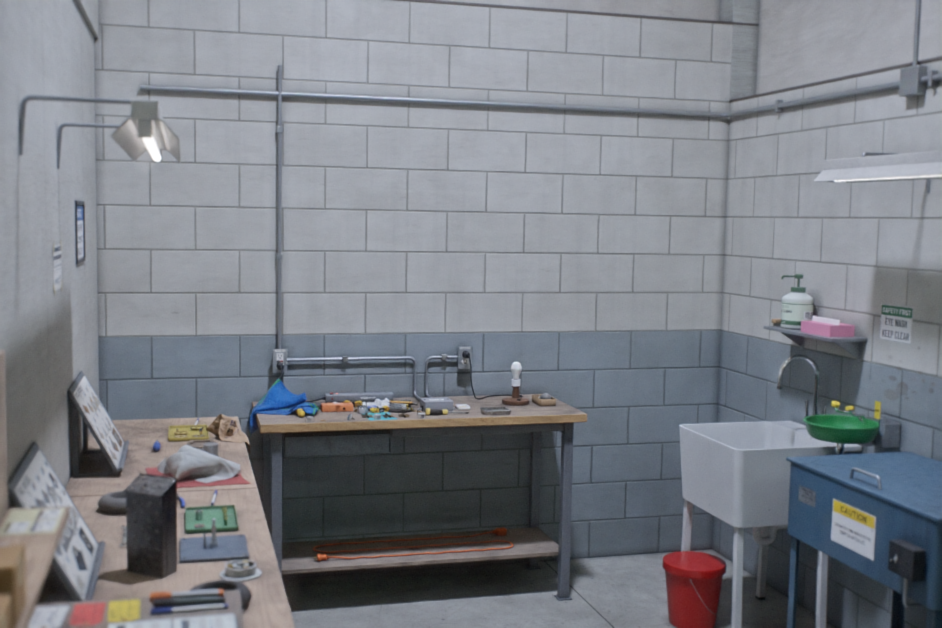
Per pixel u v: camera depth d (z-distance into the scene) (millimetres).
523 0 5424
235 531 3060
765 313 5285
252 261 5048
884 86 4331
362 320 5213
